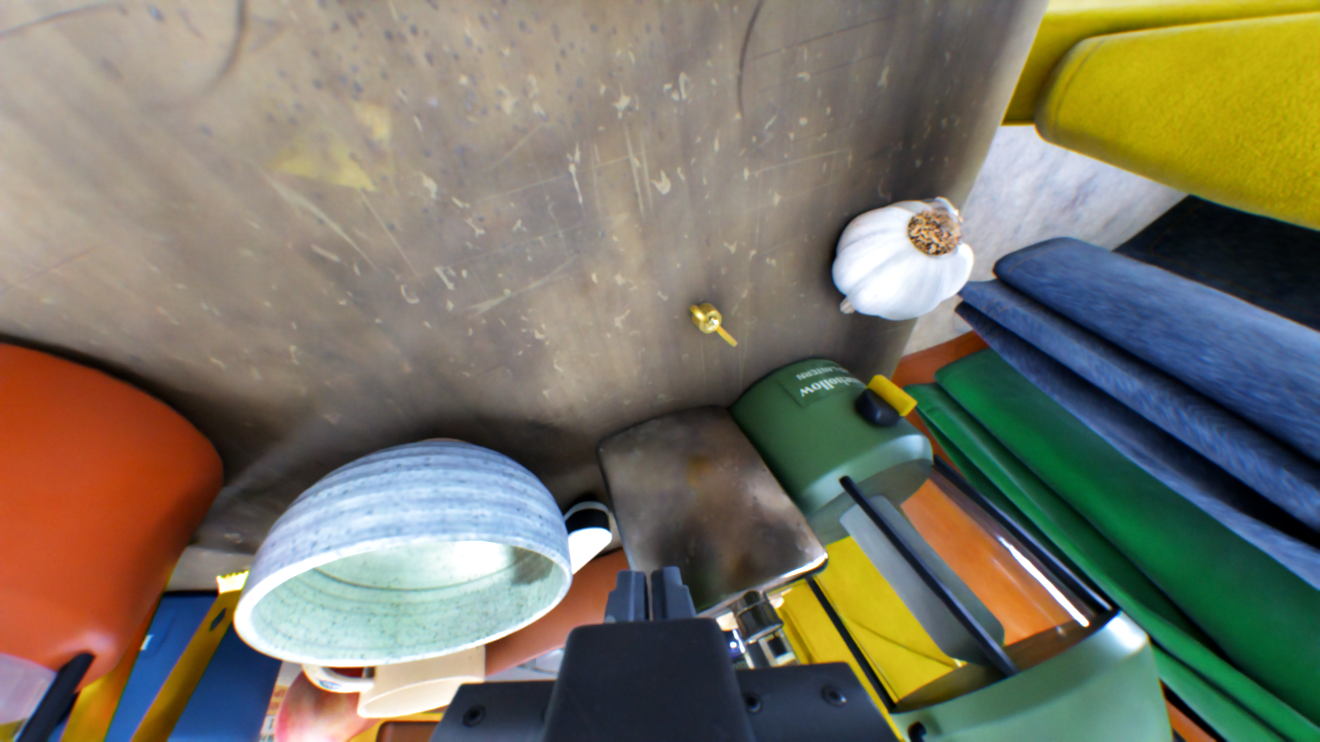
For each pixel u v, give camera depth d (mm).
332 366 154
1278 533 163
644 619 110
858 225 169
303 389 157
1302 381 175
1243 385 187
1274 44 130
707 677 56
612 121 126
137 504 119
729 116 135
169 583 211
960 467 378
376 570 198
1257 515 185
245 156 103
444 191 125
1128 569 267
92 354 122
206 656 187
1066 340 246
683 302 188
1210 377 197
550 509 167
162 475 129
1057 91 203
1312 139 125
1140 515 263
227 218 111
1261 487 170
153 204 103
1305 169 129
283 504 197
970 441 353
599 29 108
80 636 98
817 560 167
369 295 140
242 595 113
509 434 214
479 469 149
